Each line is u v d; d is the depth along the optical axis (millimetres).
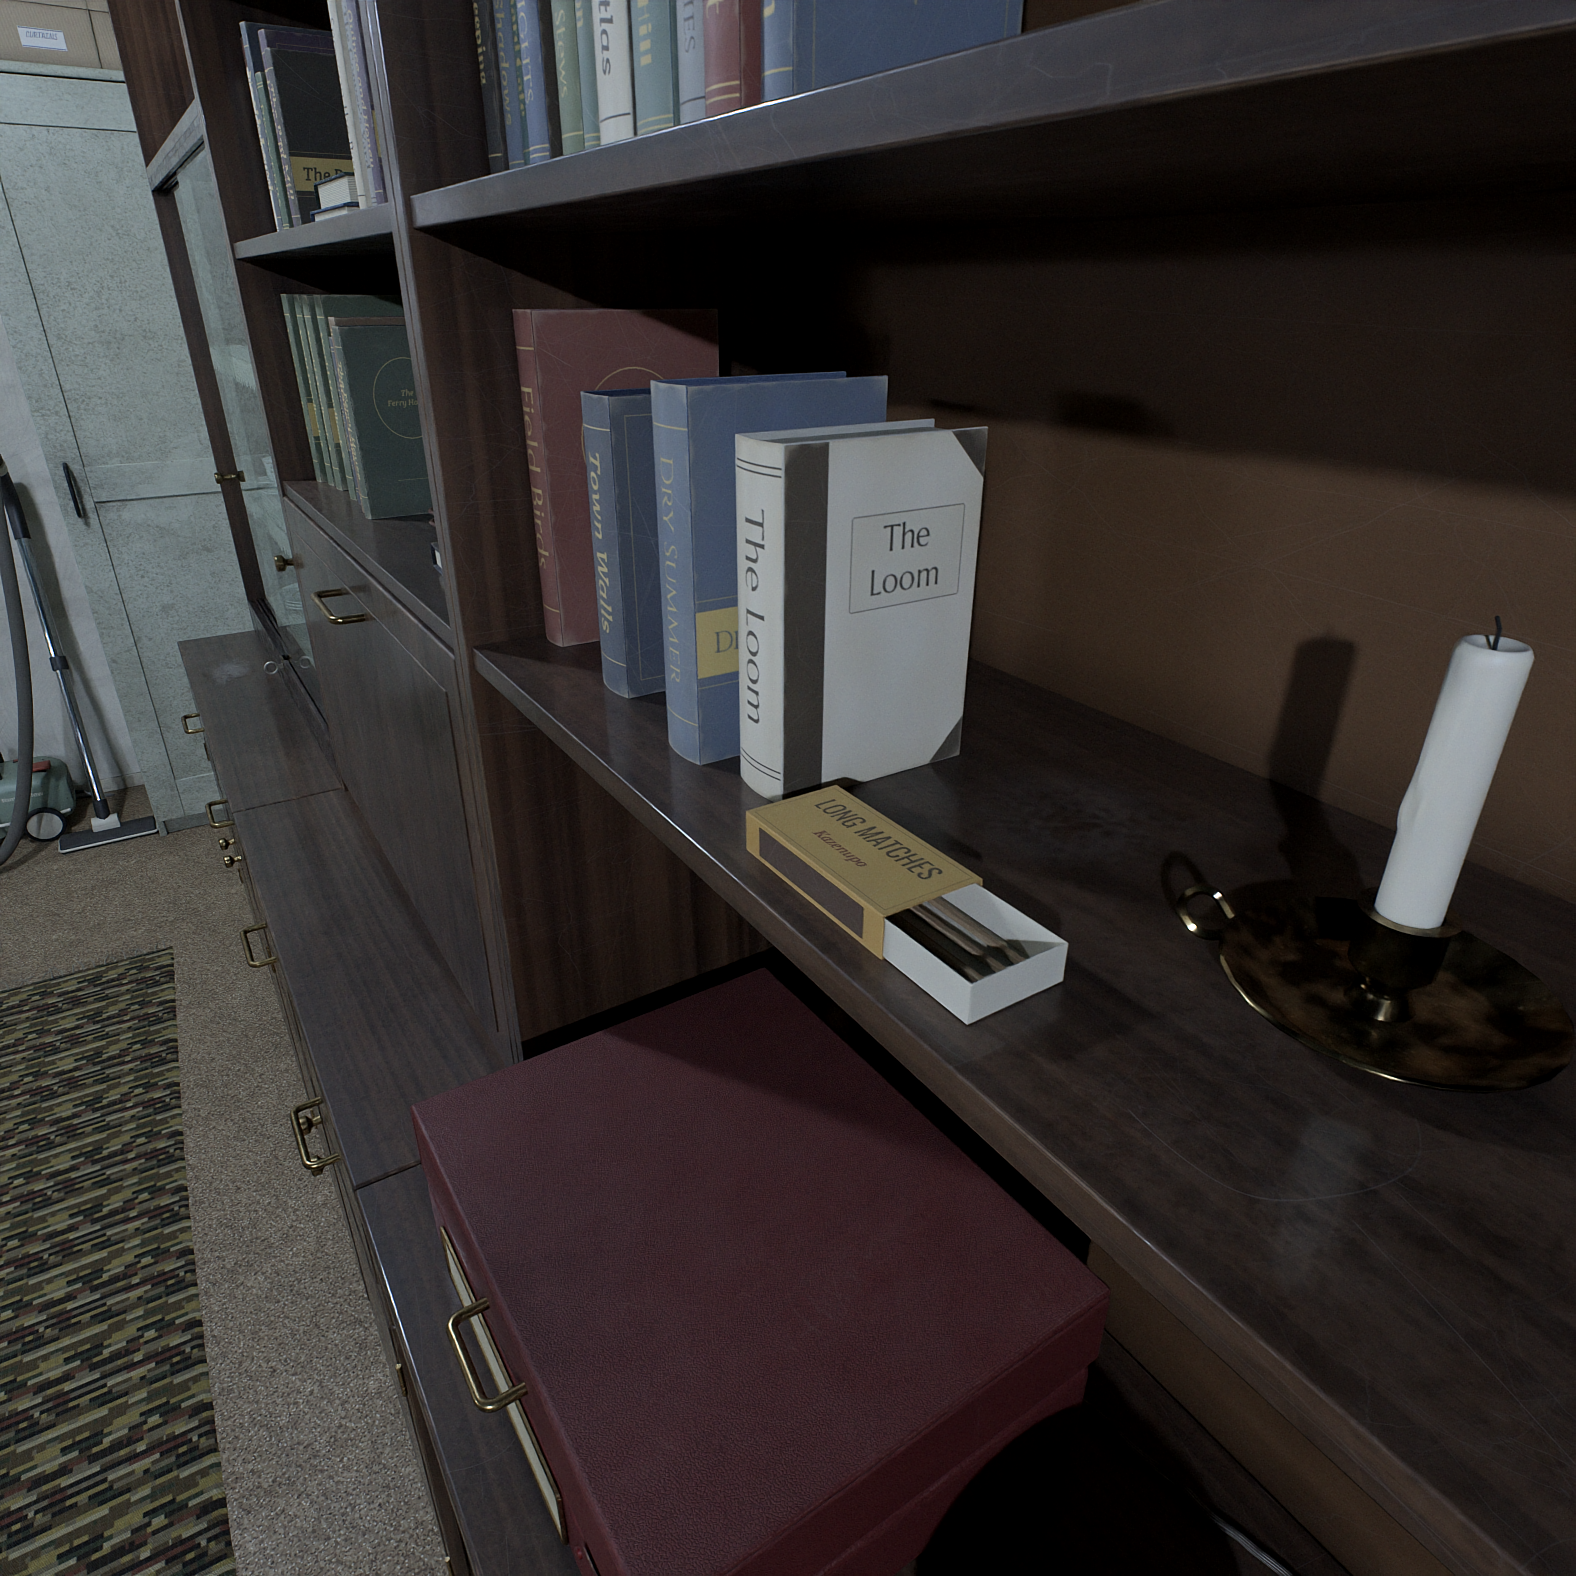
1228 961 383
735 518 522
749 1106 785
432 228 631
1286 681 532
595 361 690
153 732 2965
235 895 2806
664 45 437
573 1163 733
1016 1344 608
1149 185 367
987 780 552
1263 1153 314
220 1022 2320
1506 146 266
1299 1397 252
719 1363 597
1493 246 411
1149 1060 352
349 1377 1564
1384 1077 327
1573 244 389
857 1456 549
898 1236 677
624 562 624
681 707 565
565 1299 635
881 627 515
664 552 538
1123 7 205
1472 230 416
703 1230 681
